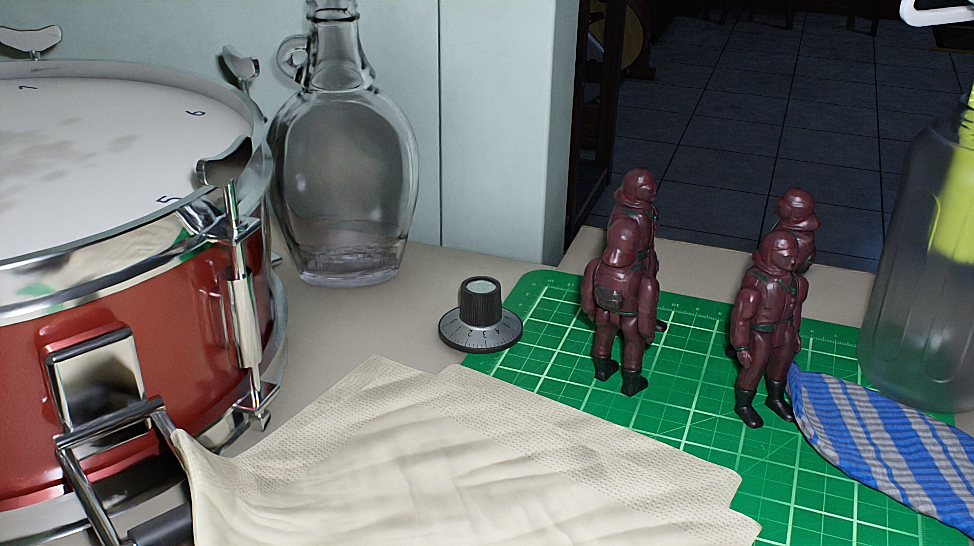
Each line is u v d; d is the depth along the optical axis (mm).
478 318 494
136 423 370
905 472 406
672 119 3172
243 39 588
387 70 564
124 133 457
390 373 475
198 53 605
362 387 467
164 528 335
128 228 344
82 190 398
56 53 645
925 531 382
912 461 413
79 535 378
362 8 550
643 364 484
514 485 397
